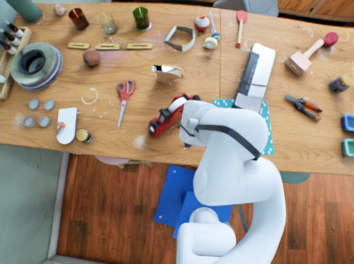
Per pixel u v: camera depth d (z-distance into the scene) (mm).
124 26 863
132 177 1577
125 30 856
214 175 255
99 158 987
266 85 741
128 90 782
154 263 1418
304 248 1448
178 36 849
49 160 1335
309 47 856
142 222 1495
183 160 720
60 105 765
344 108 782
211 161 265
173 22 870
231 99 779
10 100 770
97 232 1466
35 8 838
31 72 733
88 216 1494
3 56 786
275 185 277
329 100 790
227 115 267
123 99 761
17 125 743
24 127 741
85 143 729
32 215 1158
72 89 783
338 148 738
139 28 845
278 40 859
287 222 1500
